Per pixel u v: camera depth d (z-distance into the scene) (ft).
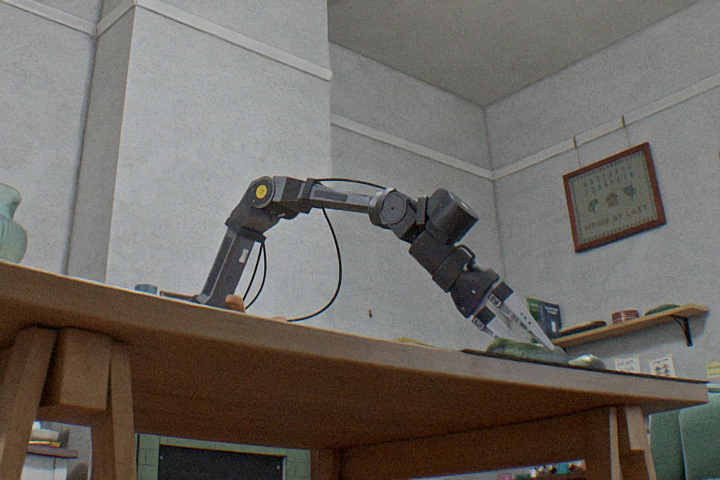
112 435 2.304
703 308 11.482
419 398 3.381
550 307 13.467
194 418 3.975
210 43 11.619
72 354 2.302
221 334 2.478
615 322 12.249
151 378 3.037
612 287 13.016
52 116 10.806
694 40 13.423
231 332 2.502
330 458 4.988
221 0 12.116
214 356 2.652
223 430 4.374
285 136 11.695
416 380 3.010
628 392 3.567
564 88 15.307
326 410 3.666
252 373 2.896
